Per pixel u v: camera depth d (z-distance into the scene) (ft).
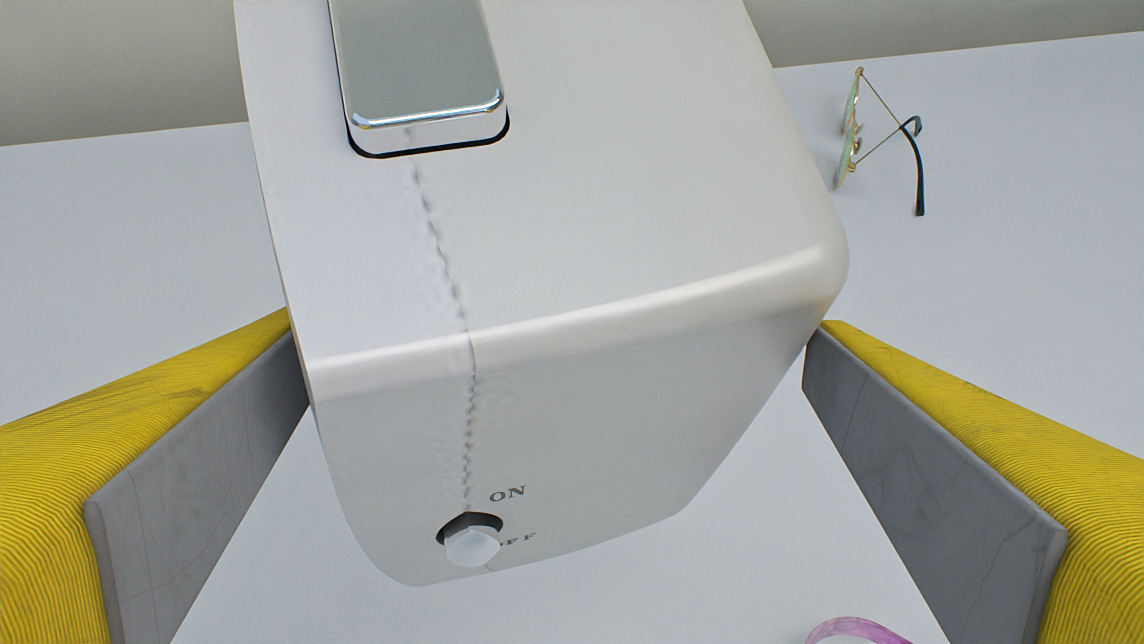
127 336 1.403
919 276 1.700
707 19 0.320
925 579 0.229
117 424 0.205
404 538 0.368
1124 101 2.272
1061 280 1.735
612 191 0.272
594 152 0.278
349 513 0.322
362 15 0.275
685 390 0.309
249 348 0.275
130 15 1.774
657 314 0.258
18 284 1.457
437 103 0.261
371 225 0.259
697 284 0.262
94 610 0.176
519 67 0.290
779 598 1.196
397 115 0.258
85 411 0.213
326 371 0.242
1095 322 1.657
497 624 1.131
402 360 0.244
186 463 0.212
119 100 1.901
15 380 1.322
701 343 0.276
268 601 1.123
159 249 1.547
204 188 1.673
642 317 0.256
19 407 1.289
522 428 0.292
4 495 0.167
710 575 1.210
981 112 2.161
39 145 1.714
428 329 0.247
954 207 1.871
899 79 2.236
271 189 0.261
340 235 0.257
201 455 0.221
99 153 1.715
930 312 1.631
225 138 1.788
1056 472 0.195
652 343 0.265
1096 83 2.326
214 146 1.766
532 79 0.289
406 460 0.291
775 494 1.314
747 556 1.236
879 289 1.662
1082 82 2.322
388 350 0.244
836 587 1.216
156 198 1.640
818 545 1.260
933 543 0.225
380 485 0.305
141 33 1.809
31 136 1.893
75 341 1.385
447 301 0.251
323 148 0.269
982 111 2.165
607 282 0.258
